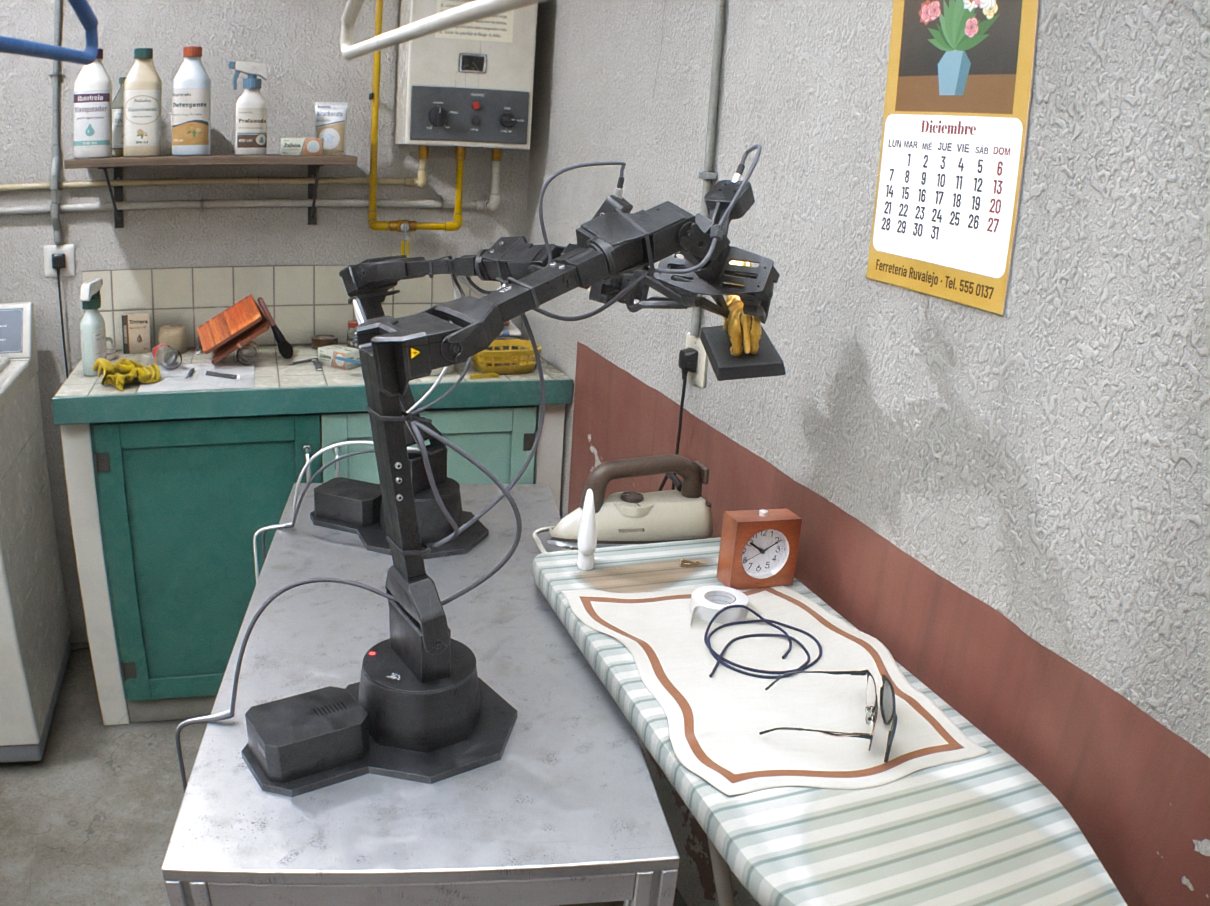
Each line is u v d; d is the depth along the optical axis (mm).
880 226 1184
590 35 2146
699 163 1664
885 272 1181
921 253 1111
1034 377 955
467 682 1000
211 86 2311
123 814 1958
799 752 961
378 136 2502
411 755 976
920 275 1116
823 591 1363
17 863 1746
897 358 1177
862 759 952
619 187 1252
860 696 1069
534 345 1008
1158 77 762
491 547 1529
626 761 1007
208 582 2239
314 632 1225
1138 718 830
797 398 1408
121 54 2204
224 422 2129
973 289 1030
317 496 1565
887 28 1135
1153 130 777
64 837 1851
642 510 1488
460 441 2347
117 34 2183
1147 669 822
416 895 834
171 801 2026
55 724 2240
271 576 1371
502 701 1089
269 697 1070
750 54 1466
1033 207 936
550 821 904
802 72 1330
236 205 2408
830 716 1028
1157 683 810
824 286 1322
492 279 1371
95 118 2011
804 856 807
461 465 2367
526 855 854
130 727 2277
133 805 1992
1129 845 832
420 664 973
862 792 899
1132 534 839
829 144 1283
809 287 1359
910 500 1167
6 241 2246
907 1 1085
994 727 1027
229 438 2144
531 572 1450
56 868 1756
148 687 2257
